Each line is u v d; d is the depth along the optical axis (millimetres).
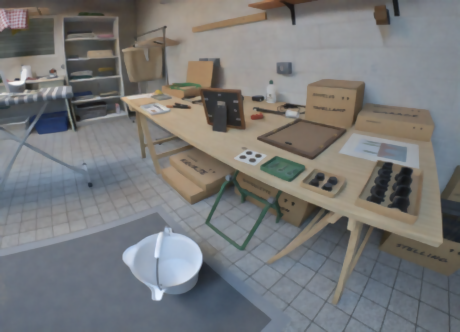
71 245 548
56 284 310
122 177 1283
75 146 1764
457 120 452
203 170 1175
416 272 251
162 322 235
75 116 2489
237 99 739
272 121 857
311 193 341
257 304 304
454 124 461
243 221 824
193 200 1001
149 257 489
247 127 806
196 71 1718
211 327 222
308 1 959
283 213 801
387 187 288
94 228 707
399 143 464
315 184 357
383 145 481
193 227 792
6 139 1671
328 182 361
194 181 1113
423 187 246
